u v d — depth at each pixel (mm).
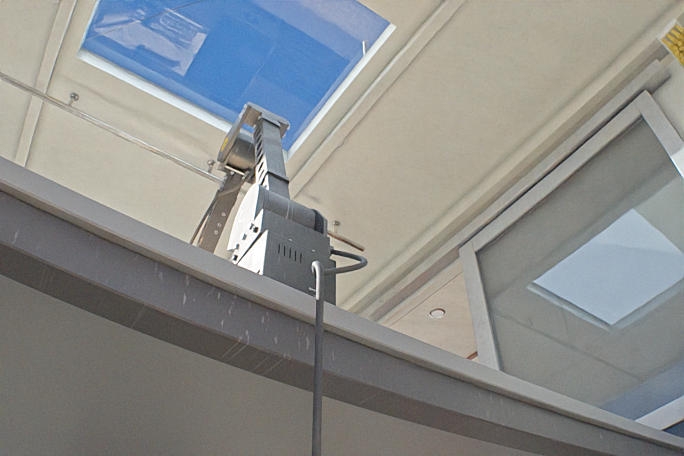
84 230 395
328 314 493
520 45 1728
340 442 697
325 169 2130
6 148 2016
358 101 1878
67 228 386
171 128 1976
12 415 682
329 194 2227
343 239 2300
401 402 511
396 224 2355
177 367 551
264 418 641
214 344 433
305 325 481
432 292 2297
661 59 1659
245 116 930
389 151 2066
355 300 2666
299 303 479
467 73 1814
